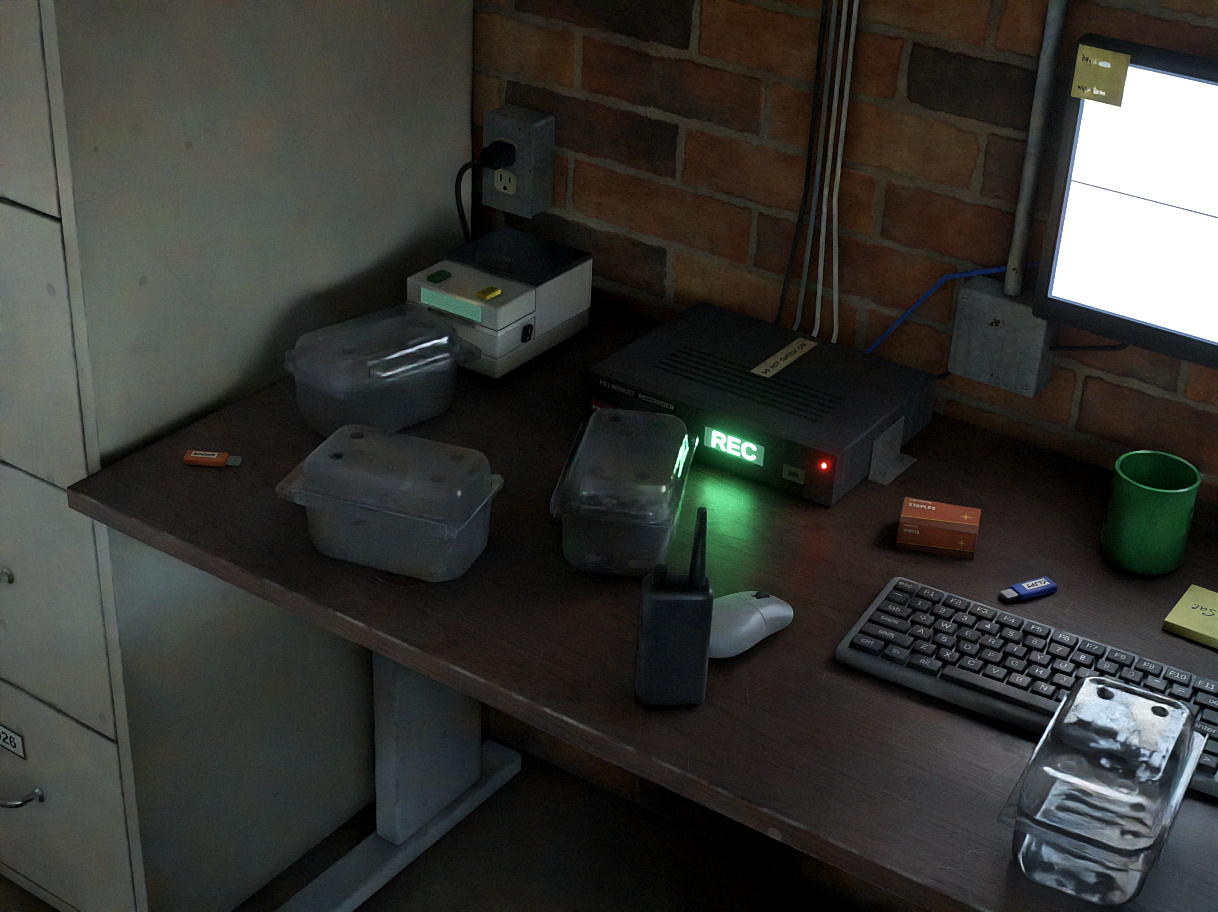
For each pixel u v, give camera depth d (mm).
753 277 2115
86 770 2161
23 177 1796
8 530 2057
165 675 2097
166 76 1814
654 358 1982
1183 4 1715
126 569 1988
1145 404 1895
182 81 1834
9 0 1706
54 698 2140
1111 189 1735
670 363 1973
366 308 2197
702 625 1503
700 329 2050
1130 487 1722
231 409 1971
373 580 1694
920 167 1938
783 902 2410
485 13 2190
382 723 2327
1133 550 1744
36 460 1971
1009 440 1985
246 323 2027
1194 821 1443
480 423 1967
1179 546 1746
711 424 1883
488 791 2547
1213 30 1708
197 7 1819
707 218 2120
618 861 2467
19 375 1929
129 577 1996
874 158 1966
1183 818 1445
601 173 2183
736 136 2055
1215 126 1655
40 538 2026
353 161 2093
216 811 2258
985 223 1920
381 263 2194
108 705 2078
